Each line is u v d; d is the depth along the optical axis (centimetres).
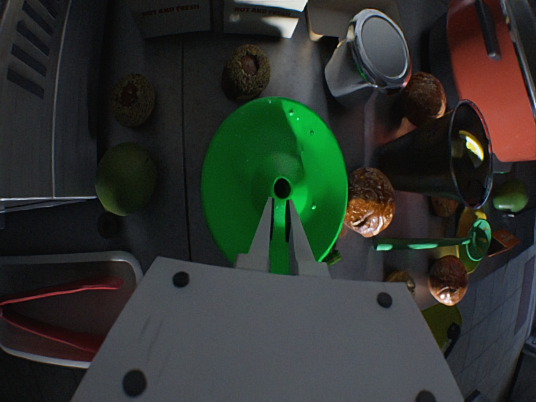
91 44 19.3
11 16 7.1
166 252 26.1
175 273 7.7
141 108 22.3
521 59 14.7
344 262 30.8
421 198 33.3
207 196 20.1
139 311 6.3
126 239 25.1
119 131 24.4
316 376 5.3
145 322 6.0
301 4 21.2
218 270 8.4
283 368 5.5
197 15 22.1
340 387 5.0
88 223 24.0
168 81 25.3
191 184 26.4
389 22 20.5
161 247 26.0
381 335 6.4
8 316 18.9
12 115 9.4
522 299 189.6
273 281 8.2
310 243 22.6
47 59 12.4
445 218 34.8
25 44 9.4
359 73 20.7
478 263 35.0
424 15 33.0
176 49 25.3
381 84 20.5
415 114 27.9
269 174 20.9
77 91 17.7
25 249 21.8
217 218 20.5
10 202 10.6
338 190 22.9
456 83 26.1
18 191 10.5
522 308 192.0
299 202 21.9
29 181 11.7
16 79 9.2
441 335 98.2
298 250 11.6
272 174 20.8
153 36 23.5
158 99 25.2
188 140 26.2
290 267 12.7
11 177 9.7
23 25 8.6
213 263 27.3
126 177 19.6
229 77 24.4
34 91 11.4
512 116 19.4
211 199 20.2
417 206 33.2
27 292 19.9
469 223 36.1
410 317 7.0
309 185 22.5
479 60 20.8
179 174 26.1
